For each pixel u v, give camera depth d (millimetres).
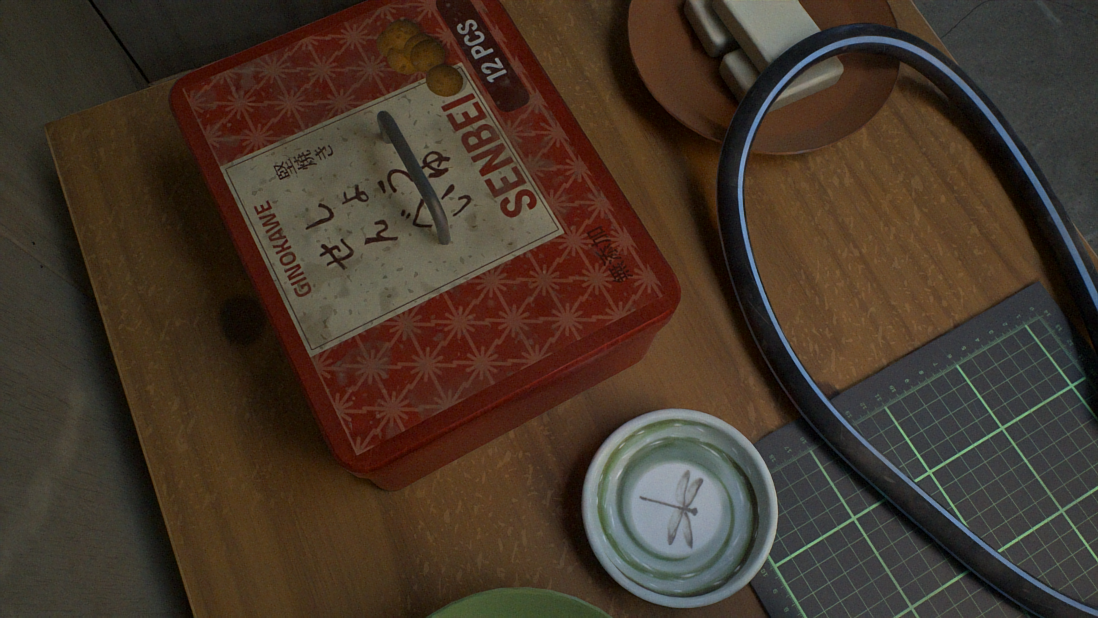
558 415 449
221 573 416
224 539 421
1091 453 450
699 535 420
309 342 365
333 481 433
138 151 493
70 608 356
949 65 499
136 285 465
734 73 501
